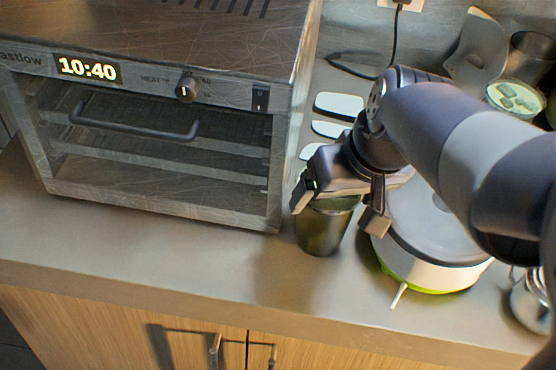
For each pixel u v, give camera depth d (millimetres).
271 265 746
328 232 703
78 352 1012
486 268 689
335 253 768
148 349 940
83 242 748
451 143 319
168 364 981
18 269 737
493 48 948
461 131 318
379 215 514
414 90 416
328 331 726
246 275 733
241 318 740
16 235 747
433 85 409
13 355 1556
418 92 408
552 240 186
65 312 875
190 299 721
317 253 751
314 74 1041
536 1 915
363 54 1053
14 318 932
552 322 191
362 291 730
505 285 754
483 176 272
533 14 934
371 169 535
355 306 714
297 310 704
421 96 399
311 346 819
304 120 950
